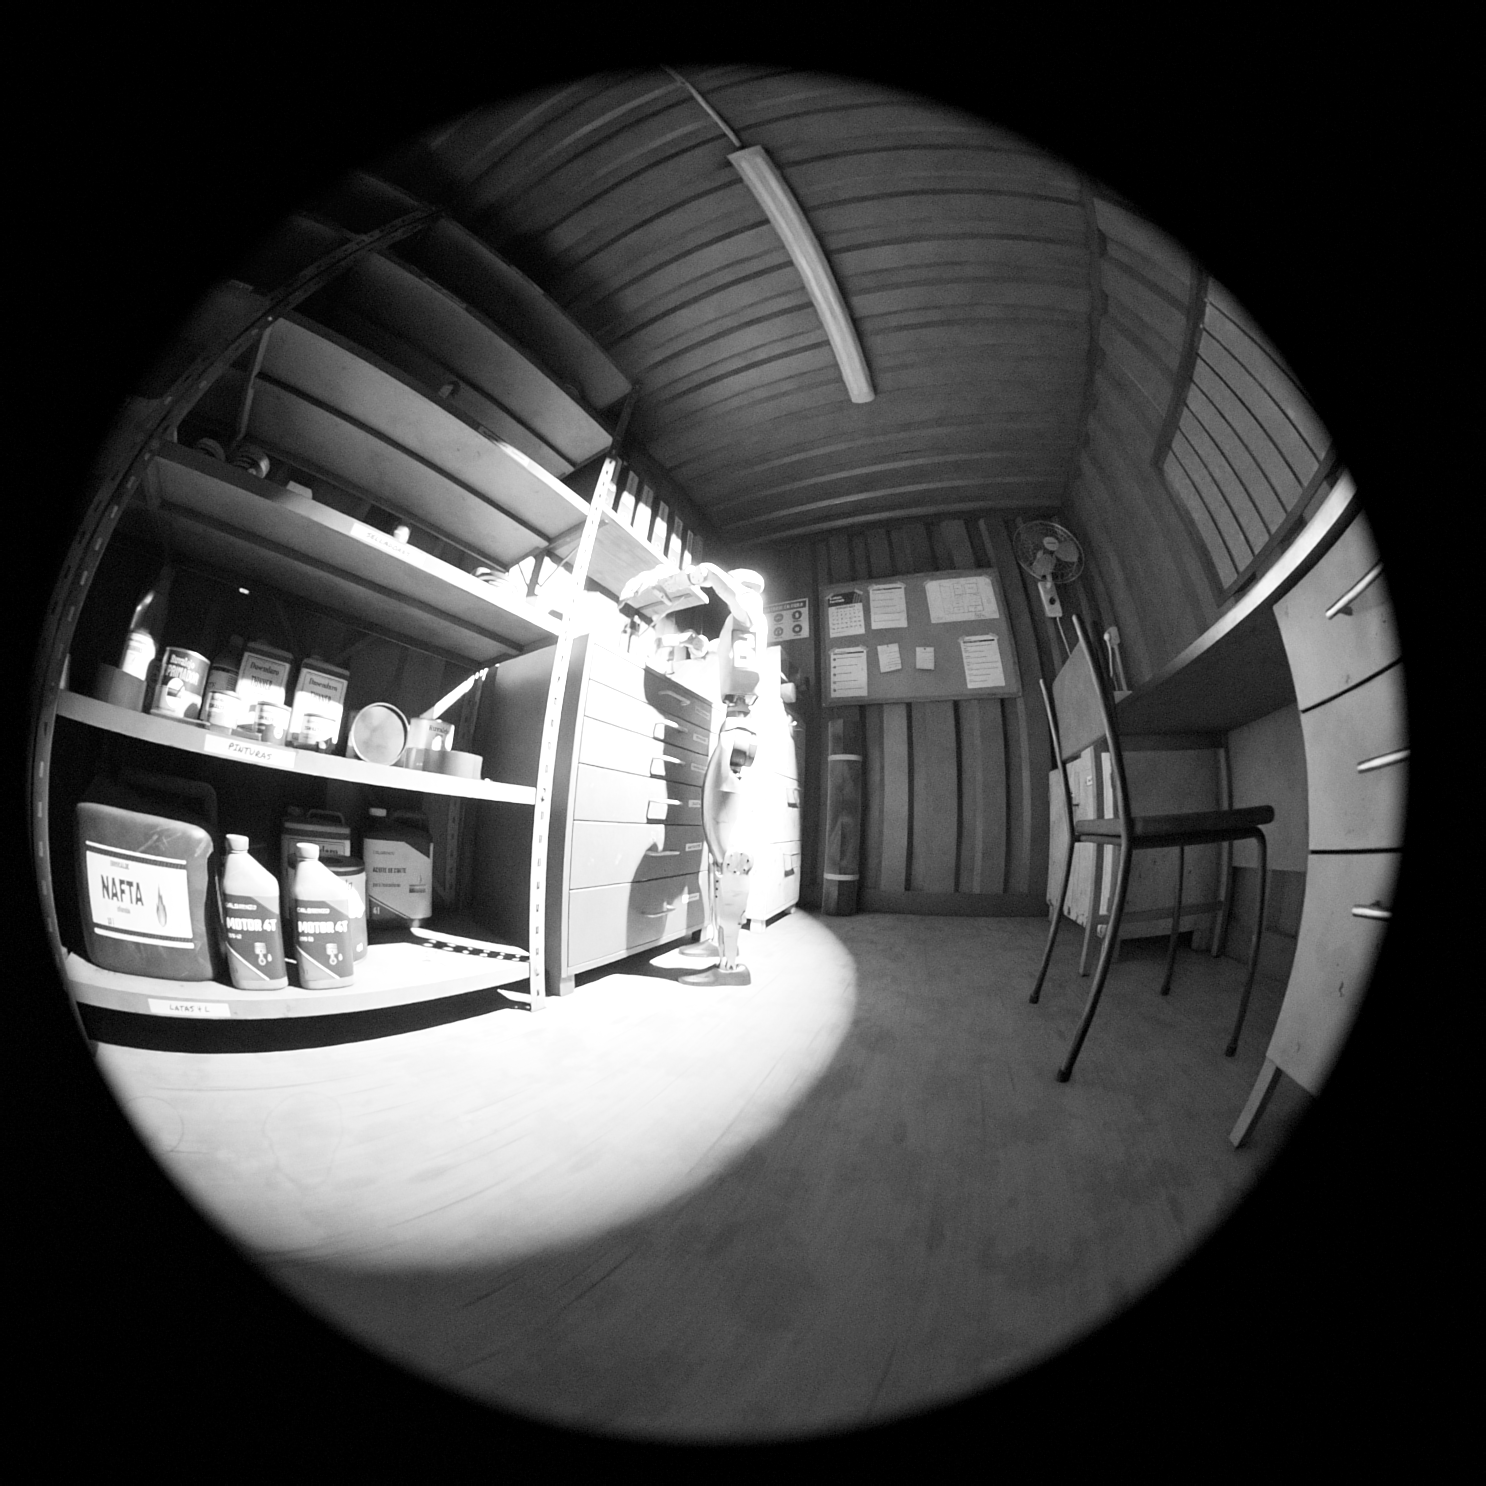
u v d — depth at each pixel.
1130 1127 0.185
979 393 1.116
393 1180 0.173
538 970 0.728
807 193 0.385
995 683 1.746
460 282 0.457
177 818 0.206
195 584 0.306
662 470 1.922
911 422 1.422
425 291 0.333
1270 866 0.321
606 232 0.562
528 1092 0.436
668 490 1.982
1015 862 1.608
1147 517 0.802
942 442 1.476
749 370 1.268
